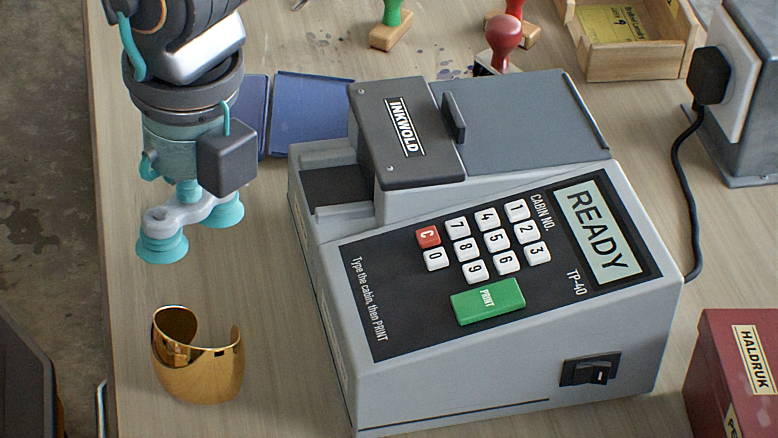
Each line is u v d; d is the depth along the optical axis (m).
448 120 0.974
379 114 0.976
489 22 1.110
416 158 0.941
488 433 0.917
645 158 1.148
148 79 0.732
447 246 0.922
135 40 0.722
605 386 0.926
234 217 0.852
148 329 0.972
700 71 1.096
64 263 2.312
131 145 1.125
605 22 1.289
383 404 0.879
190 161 0.776
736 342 0.879
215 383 0.905
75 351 2.164
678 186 1.123
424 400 0.887
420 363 0.860
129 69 0.744
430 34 1.270
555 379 0.907
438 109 0.985
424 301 0.890
